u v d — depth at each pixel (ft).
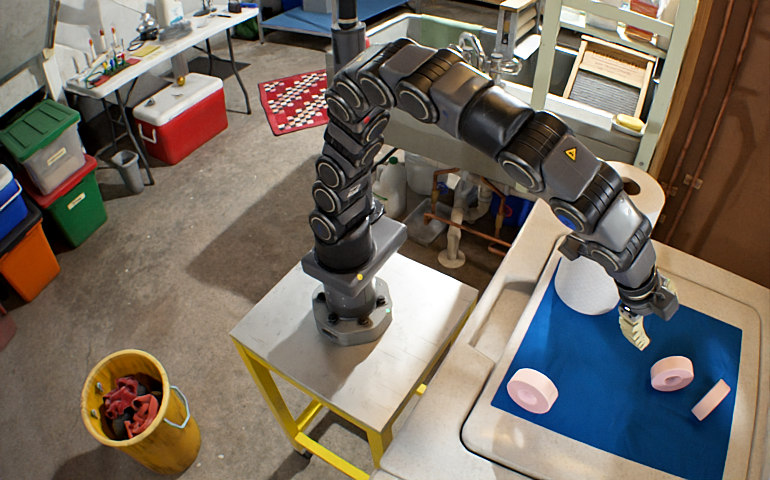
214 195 7.827
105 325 5.693
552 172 1.163
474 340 2.568
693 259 2.886
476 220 7.568
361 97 1.520
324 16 12.726
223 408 5.048
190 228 7.212
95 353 5.334
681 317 2.514
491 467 1.923
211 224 7.297
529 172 1.173
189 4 11.578
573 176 1.169
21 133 5.499
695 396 2.132
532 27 5.930
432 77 1.260
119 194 7.822
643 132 4.363
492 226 7.483
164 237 7.038
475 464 1.933
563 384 2.216
